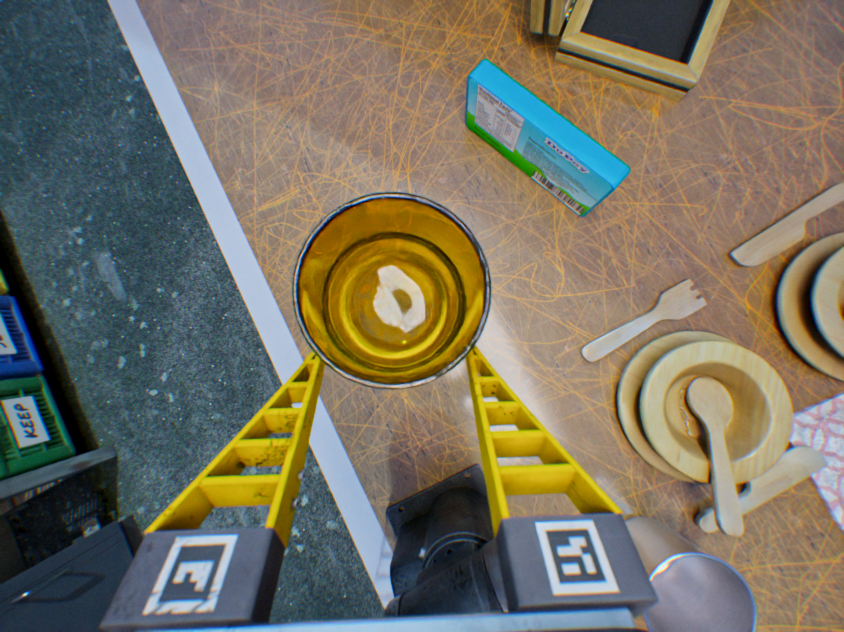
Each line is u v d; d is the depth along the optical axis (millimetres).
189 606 97
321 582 1182
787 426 289
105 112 1385
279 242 378
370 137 379
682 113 353
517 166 360
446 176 368
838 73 344
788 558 316
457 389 351
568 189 327
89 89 1398
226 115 395
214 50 402
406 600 223
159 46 408
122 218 1344
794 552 316
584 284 349
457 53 378
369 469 352
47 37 1433
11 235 1378
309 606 1179
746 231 340
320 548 1190
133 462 1268
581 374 342
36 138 1401
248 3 403
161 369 1285
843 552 313
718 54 355
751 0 356
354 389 360
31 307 1349
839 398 318
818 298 296
